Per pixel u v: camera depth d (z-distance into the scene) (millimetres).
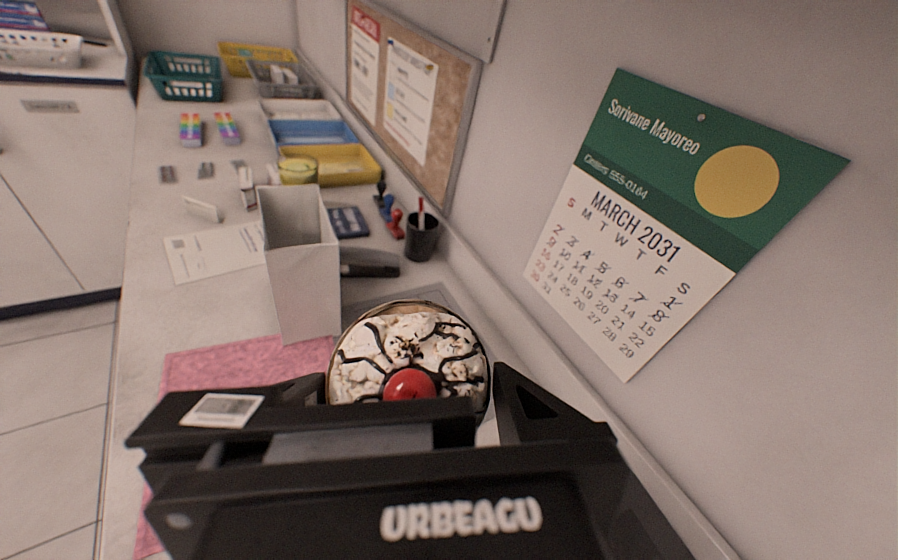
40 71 998
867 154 255
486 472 76
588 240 473
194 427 87
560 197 498
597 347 499
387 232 844
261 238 739
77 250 1325
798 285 304
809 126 277
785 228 303
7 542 961
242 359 530
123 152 1199
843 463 303
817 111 272
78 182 1193
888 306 262
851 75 254
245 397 96
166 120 1035
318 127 1153
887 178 250
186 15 1368
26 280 1308
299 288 498
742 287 339
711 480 405
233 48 1483
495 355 635
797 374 317
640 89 375
